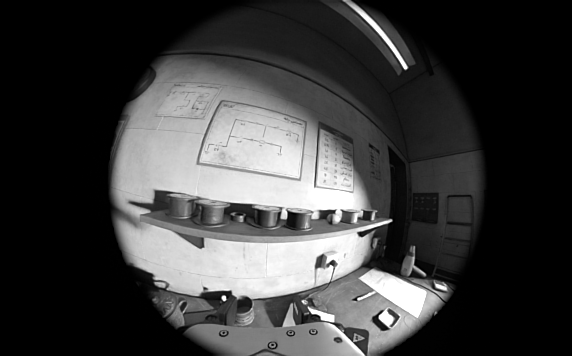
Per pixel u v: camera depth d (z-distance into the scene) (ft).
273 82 1.380
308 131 1.564
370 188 2.149
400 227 3.732
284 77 1.474
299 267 1.339
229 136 1.089
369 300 0.938
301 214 0.940
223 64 1.010
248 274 1.047
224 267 0.939
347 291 1.230
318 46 2.227
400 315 0.493
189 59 0.709
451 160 2.137
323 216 1.559
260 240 0.675
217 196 1.018
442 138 2.469
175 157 0.802
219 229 0.619
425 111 3.070
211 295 0.771
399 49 0.791
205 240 0.898
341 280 1.539
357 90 2.627
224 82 1.048
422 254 2.765
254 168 1.199
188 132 0.875
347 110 2.083
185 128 0.850
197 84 0.857
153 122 0.606
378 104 3.331
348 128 1.995
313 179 1.531
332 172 1.664
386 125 3.303
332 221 1.187
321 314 0.776
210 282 0.816
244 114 1.169
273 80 1.382
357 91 2.609
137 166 0.517
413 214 3.818
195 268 0.771
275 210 0.924
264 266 1.147
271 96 1.353
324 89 1.853
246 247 1.092
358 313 0.758
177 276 0.623
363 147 2.162
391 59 1.084
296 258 1.334
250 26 1.203
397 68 1.213
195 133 0.918
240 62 1.135
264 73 1.319
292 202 1.379
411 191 4.014
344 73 2.497
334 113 1.867
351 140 1.961
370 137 2.386
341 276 1.677
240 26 1.080
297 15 1.752
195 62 0.778
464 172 1.564
